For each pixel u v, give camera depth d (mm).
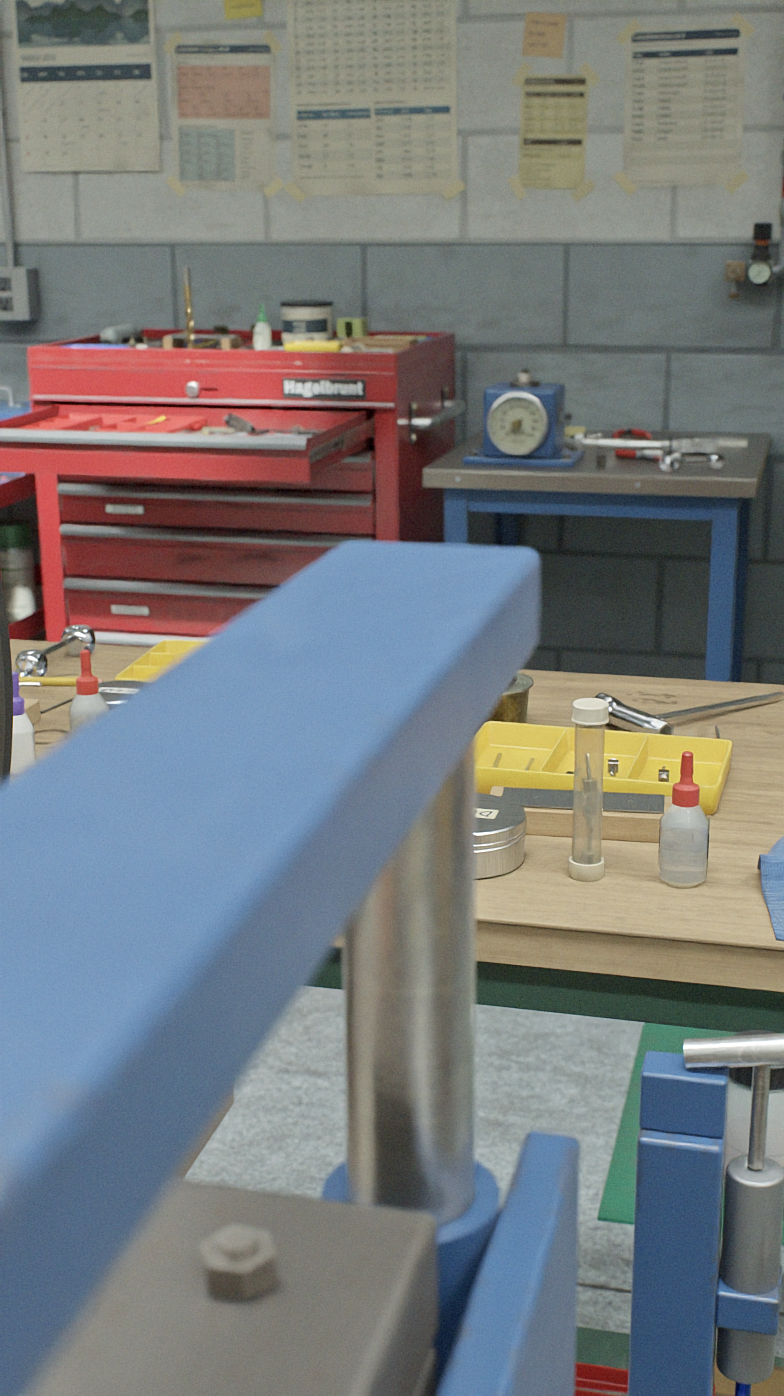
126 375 3016
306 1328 407
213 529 3296
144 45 3336
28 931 236
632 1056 2663
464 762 461
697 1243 809
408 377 2974
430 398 3147
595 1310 2061
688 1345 826
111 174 3430
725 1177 817
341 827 295
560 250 3256
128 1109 208
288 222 3368
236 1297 417
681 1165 800
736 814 1187
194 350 2972
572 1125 2468
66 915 241
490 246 3286
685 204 3176
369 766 312
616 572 3402
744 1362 828
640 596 3404
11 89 3433
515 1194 510
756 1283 815
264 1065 2645
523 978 1063
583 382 3314
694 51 3098
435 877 464
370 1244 440
